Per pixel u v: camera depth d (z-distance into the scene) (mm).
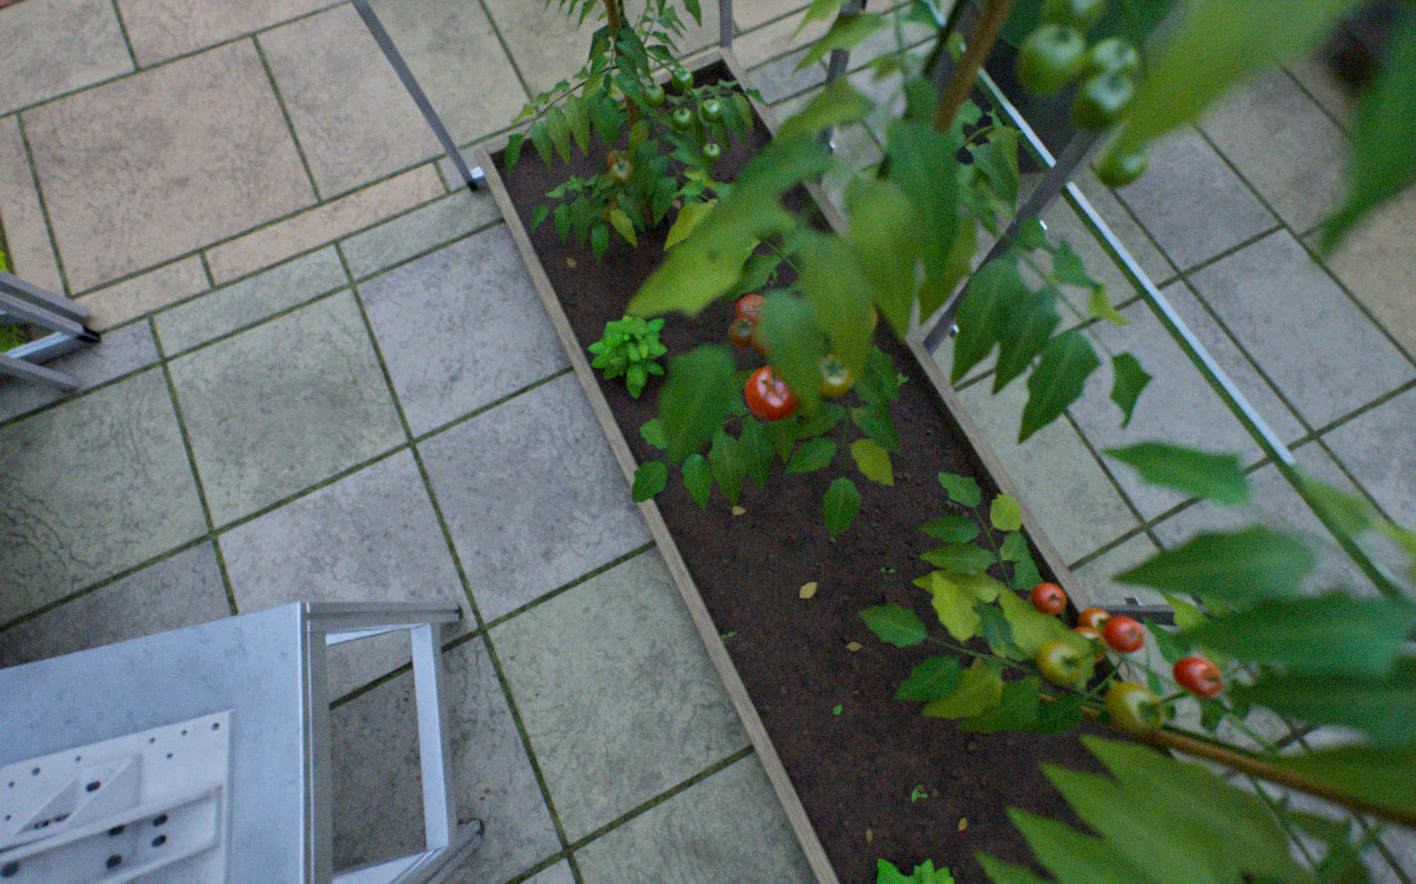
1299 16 171
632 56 823
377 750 1134
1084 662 577
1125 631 533
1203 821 380
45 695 723
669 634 1189
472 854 1087
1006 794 997
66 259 1417
